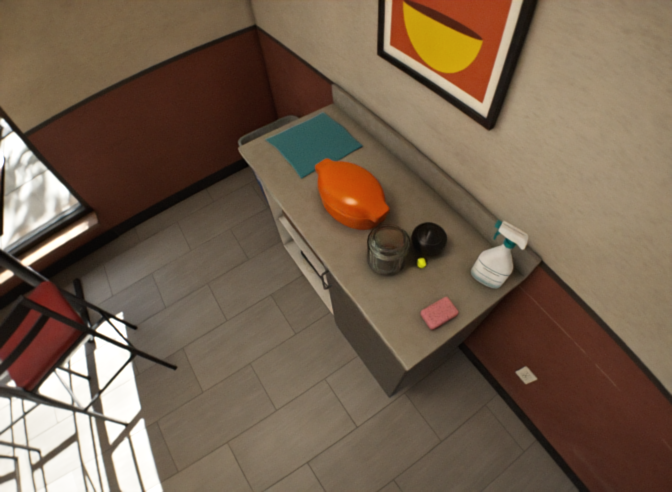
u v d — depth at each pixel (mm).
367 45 1156
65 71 1462
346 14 1149
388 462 1594
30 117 1497
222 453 1646
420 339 990
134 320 2046
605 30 520
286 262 2205
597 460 1200
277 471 1595
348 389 1788
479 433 1633
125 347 1483
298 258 2087
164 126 2025
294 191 1303
